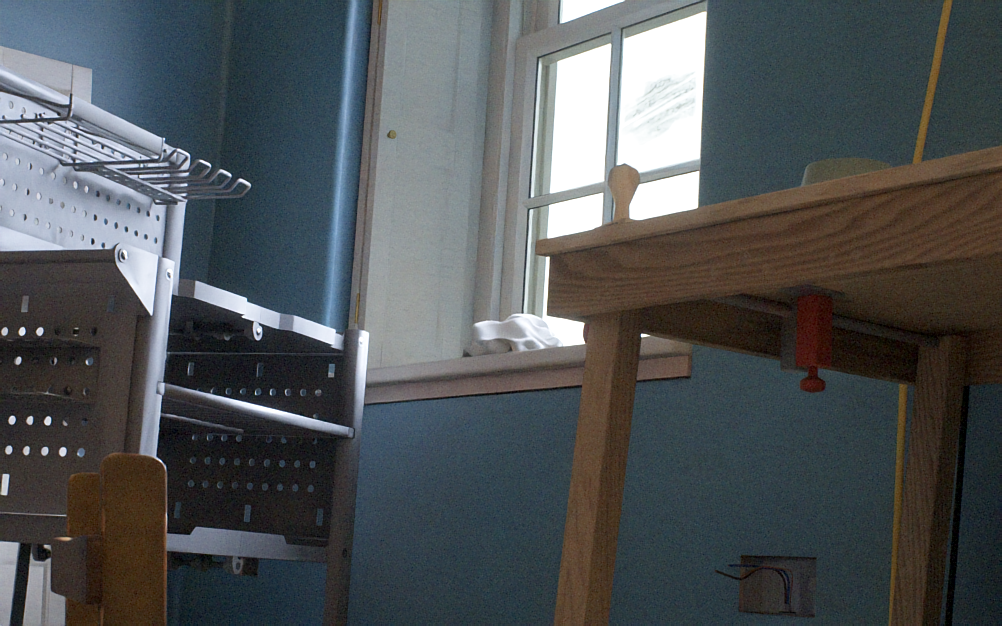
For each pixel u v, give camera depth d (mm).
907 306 1749
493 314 3381
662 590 2350
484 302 3401
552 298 1585
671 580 2339
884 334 1797
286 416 2610
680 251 1449
